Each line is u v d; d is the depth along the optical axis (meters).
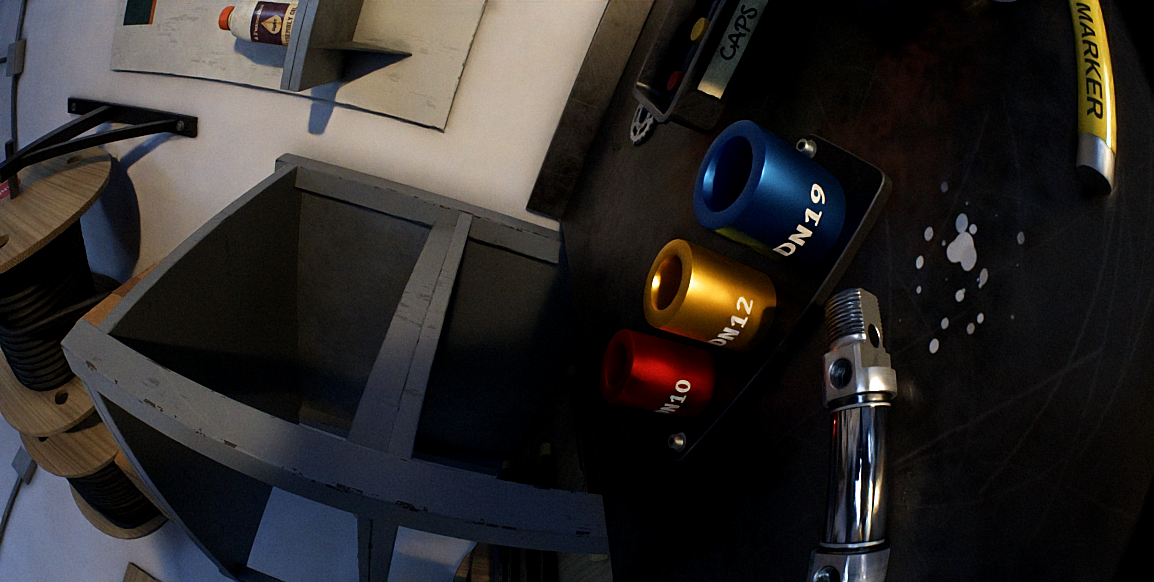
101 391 0.192
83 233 0.627
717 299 0.155
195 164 0.589
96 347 0.191
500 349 0.808
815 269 0.143
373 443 0.293
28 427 0.271
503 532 0.257
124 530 0.566
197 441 0.211
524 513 0.265
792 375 0.150
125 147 0.536
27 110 0.364
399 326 0.411
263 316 0.582
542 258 0.667
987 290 0.070
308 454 0.237
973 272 0.076
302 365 0.831
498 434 0.958
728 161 0.157
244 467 0.224
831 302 0.116
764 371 0.161
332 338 0.788
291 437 0.241
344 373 0.843
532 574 0.601
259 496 0.647
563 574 0.526
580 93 0.560
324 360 0.822
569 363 0.805
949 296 0.085
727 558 0.144
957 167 0.084
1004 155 0.063
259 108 0.553
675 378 0.183
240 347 0.512
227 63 0.485
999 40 0.054
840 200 0.131
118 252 0.673
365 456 0.256
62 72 0.370
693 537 0.171
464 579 1.065
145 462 0.268
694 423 0.194
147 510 0.658
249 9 0.374
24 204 0.263
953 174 0.086
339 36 0.452
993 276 0.068
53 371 0.367
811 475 0.122
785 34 0.194
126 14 0.363
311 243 0.668
